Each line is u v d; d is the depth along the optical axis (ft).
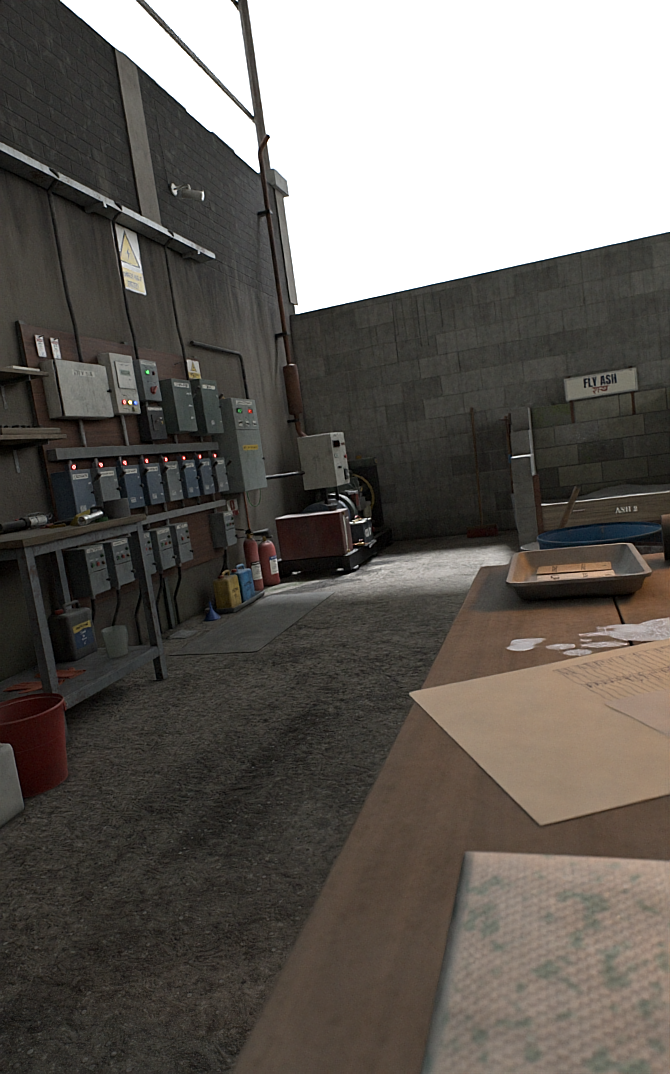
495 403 22.919
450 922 0.896
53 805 7.327
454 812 1.162
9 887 5.872
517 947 0.831
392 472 24.376
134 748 8.612
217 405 17.164
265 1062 0.723
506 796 1.190
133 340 14.683
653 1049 0.671
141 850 6.175
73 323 12.828
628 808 1.101
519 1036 0.707
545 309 21.996
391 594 15.685
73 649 11.034
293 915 4.992
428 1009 0.762
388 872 1.021
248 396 20.227
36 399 11.820
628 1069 0.654
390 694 9.256
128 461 14.219
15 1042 4.169
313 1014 0.778
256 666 11.460
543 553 3.080
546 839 1.049
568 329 21.876
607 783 1.182
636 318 21.228
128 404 13.897
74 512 11.929
